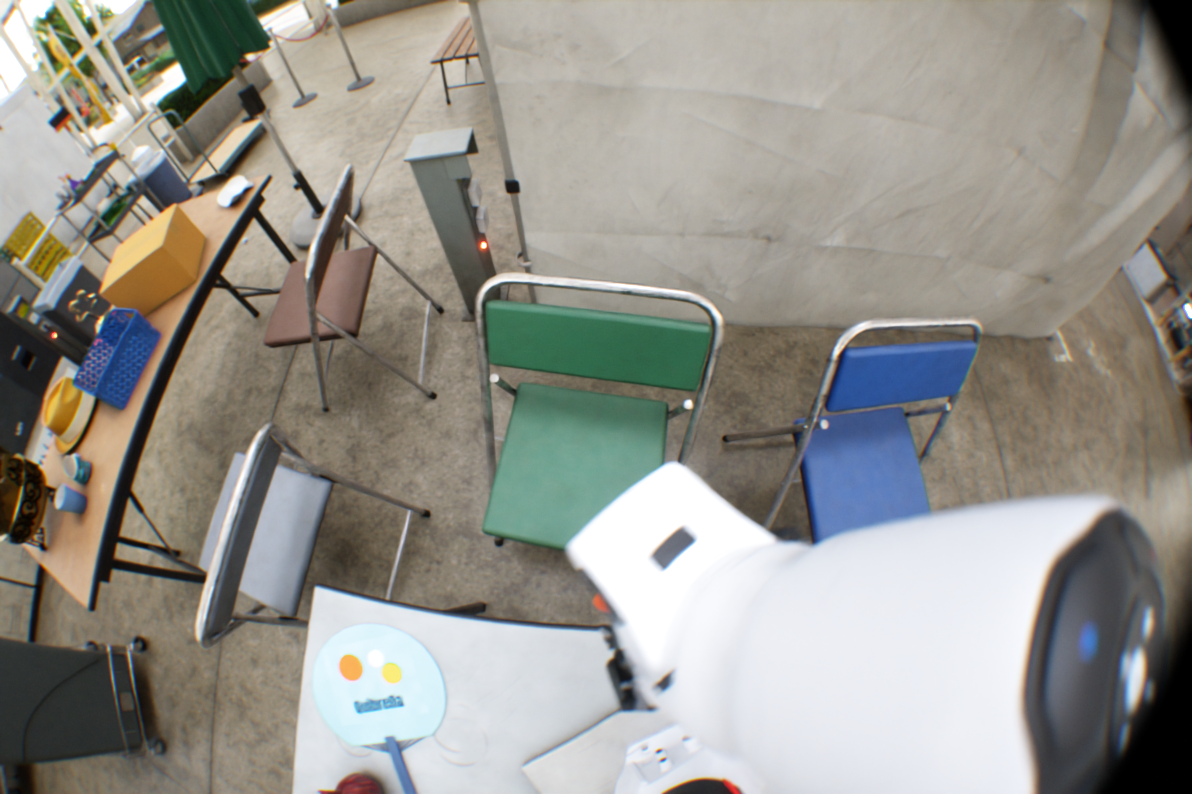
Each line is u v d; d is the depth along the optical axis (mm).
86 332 1821
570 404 926
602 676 445
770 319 1360
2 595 985
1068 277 669
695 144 823
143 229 991
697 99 720
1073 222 487
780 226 983
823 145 730
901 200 783
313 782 392
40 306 1543
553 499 827
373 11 5159
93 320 1869
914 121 590
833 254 1029
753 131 757
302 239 2063
